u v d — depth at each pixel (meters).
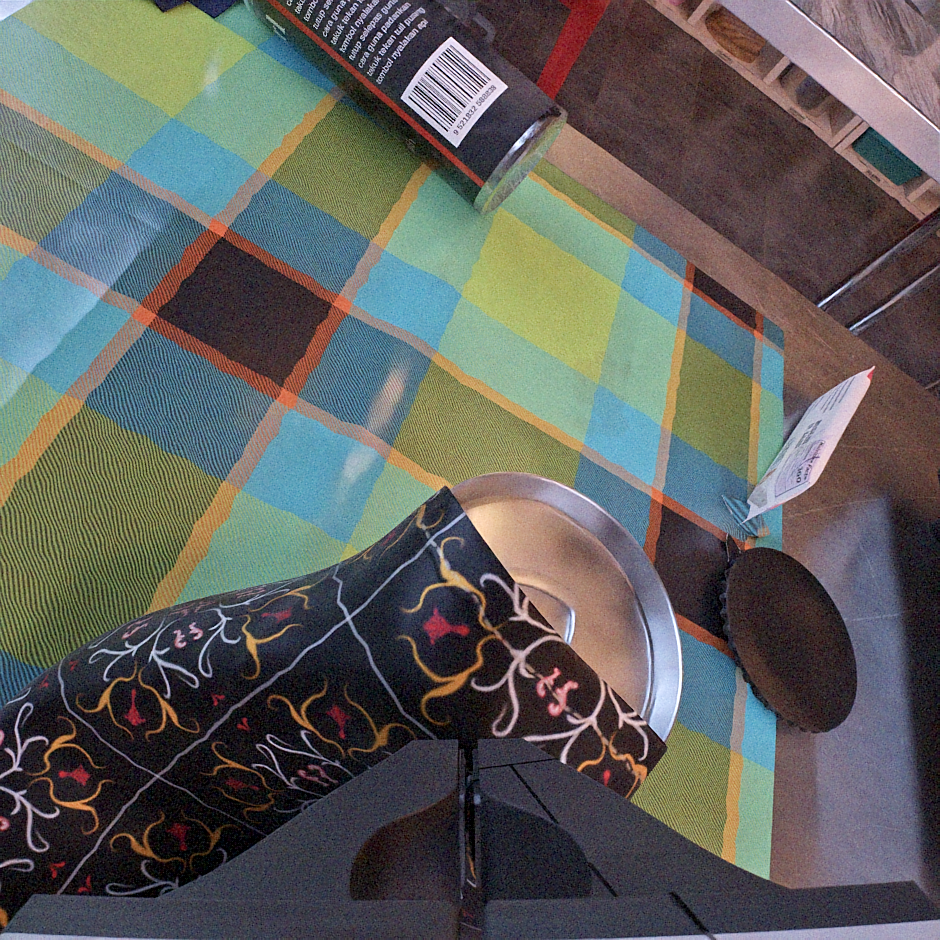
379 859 0.103
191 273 0.300
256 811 0.186
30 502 0.230
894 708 0.380
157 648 0.177
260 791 0.180
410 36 0.352
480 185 0.372
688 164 2.421
